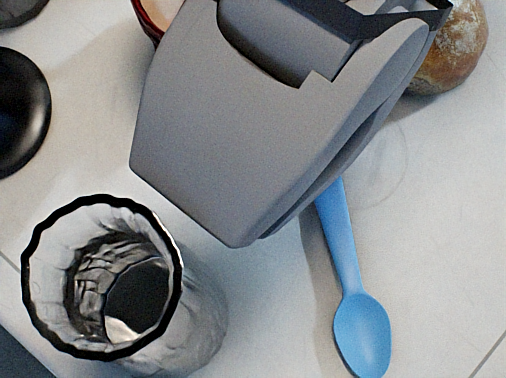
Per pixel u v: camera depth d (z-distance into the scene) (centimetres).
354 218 56.9
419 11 35.1
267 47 35.4
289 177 35.0
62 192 57.8
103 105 59.0
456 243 56.3
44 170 58.1
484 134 57.8
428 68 54.5
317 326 55.5
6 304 56.3
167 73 36.5
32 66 59.0
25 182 58.0
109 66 59.5
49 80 59.5
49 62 59.8
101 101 59.0
